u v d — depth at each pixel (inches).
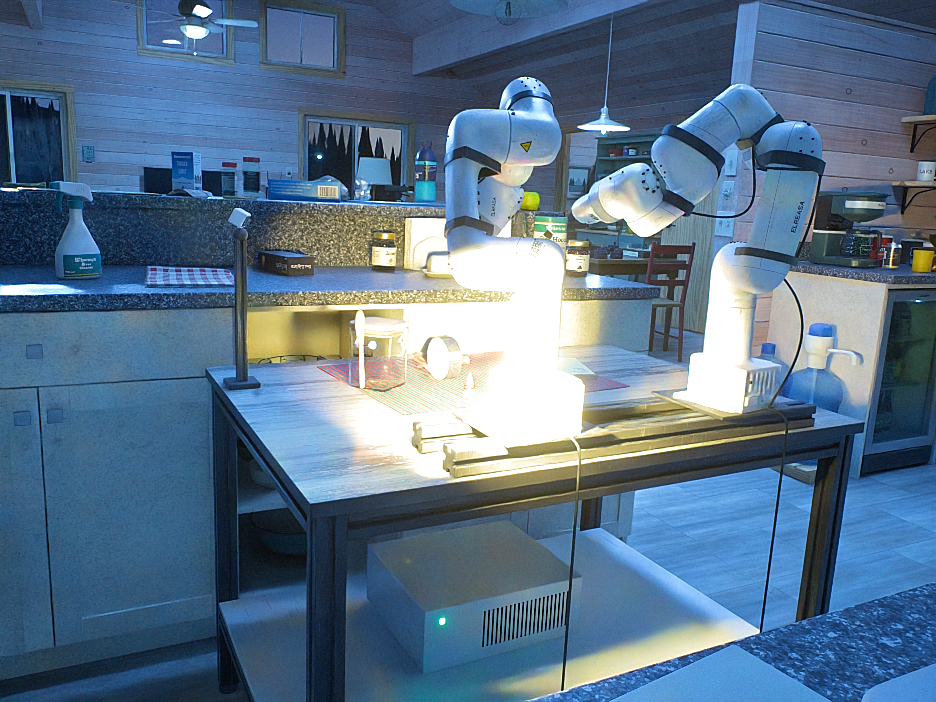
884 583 96.19
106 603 69.78
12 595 66.09
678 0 241.07
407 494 40.13
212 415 65.21
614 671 60.04
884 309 128.31
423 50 368.34
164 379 68.27
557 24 265.25
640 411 53.13
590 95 335.56
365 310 88.77
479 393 60.03
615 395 61.85
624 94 318.40
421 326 78.28
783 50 137.79
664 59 277.23
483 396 59.18
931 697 14.87
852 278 132.24
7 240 80.45
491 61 356.00
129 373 66.62
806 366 142.05
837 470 57.68
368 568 68.26
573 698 14.55
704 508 117.53
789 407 53.33
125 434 67.70
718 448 50.55
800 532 110.37
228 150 350.62
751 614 87.29
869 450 134.13
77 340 64.29
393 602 63.18
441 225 97.29
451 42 340.56
